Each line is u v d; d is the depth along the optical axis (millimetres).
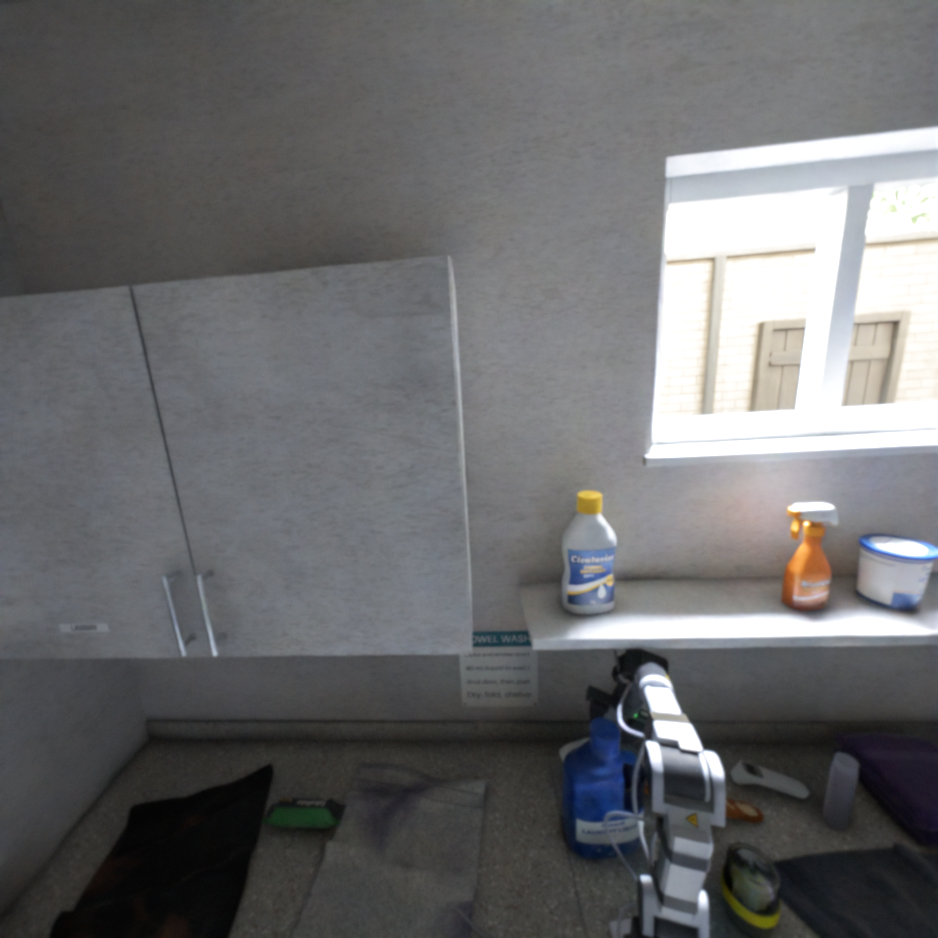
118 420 677
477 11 774
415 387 630
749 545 979
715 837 887
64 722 994
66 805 989
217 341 635
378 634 738
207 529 712
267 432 663
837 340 953
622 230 843
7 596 776
